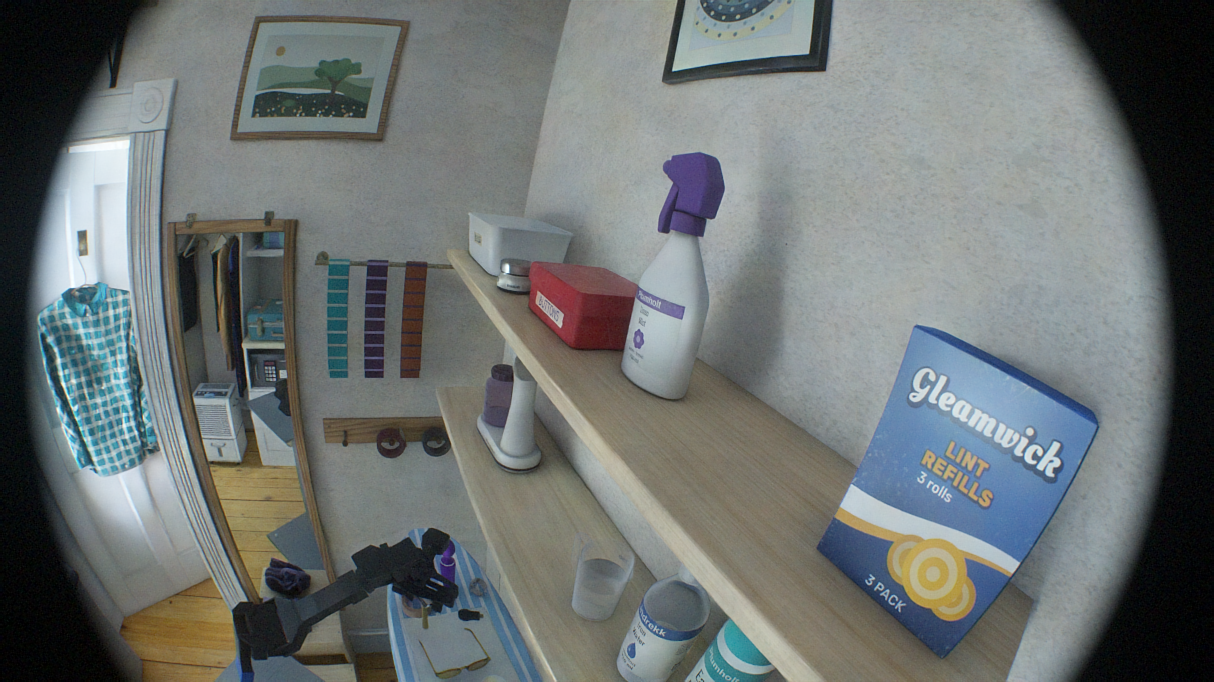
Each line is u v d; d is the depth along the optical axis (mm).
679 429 372
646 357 424
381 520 1305
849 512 225
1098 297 158
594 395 404
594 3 823
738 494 294
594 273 600
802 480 323
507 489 773
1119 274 141
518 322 556
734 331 512
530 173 1121
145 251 658
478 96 972
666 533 262
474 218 851
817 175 394
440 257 1102
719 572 220
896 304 327
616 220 745
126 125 507
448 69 906
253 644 401
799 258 424
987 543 143
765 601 200
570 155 912
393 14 773
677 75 559
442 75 906
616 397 409
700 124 548
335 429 1110
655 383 422
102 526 872
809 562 231
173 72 538
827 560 234
